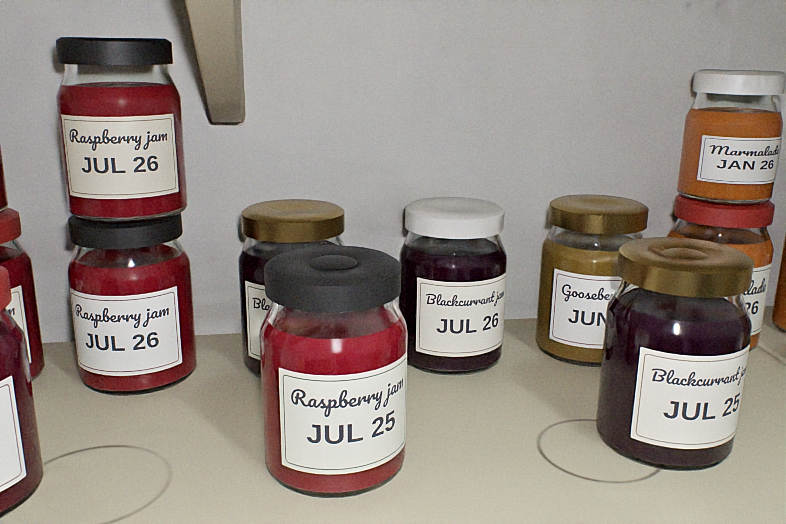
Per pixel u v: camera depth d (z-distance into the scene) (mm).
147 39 412
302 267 350
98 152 412
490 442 412
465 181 566
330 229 461
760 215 504
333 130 538
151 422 428
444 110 548
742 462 395
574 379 491
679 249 390
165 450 399
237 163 533
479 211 479
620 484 374
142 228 434
